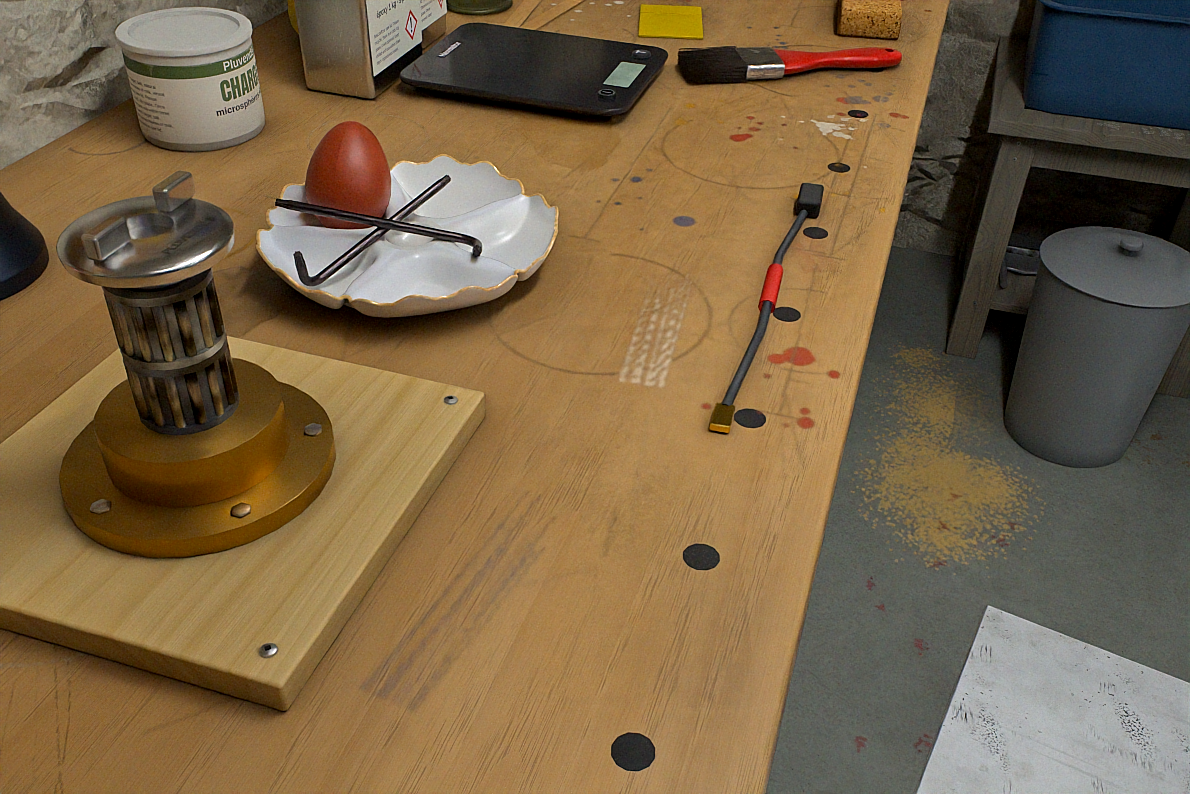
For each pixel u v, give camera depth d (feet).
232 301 2.412
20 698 1.571
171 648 1.571
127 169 2.909
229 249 1.618
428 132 3.150
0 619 1.651
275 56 3.590
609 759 1.509
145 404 1.732
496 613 1.713
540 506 1.910
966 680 2.274
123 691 1.583
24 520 1.771
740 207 2.826
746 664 1.645
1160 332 6.000
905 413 7.032
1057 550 6.076
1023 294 7.341
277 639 1.587
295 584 1.672
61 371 2.191
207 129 2.972
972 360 7.525
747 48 3.586
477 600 1.733
